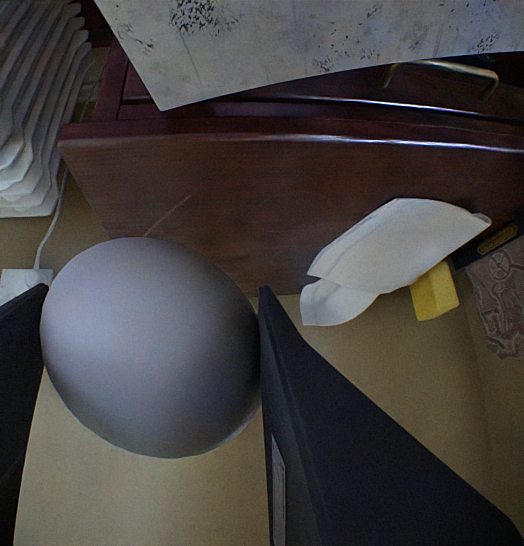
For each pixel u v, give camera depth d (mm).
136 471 443
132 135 193
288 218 295
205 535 397
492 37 133
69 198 675
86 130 194
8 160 446
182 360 67
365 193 261
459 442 458
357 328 568
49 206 592
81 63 798
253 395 79
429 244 344
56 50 638
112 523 397
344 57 155
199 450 74
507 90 274
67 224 646
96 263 76
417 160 219
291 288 526
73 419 476
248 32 142
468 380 514
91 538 380
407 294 600
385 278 381
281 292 546
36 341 84
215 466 454
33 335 83
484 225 294
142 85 230
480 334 532
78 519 394
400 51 149
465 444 455
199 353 69
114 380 64
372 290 392
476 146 206
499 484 396
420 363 535
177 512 414
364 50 150
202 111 224
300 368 52
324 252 368
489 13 120
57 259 609
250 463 457
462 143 206
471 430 467
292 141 200
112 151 198
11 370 72
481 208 299
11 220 644
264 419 72
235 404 74
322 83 240
